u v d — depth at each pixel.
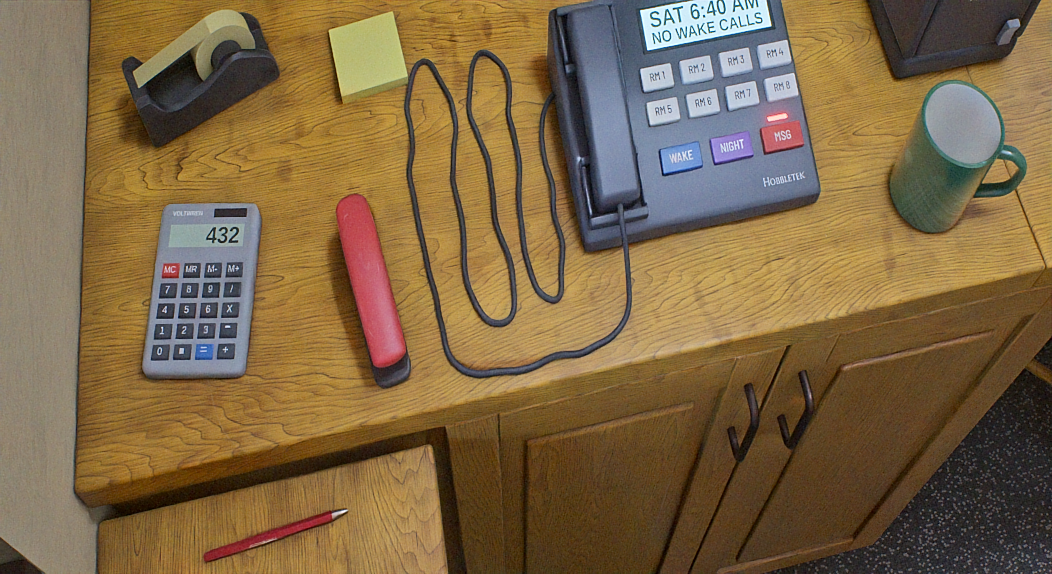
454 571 1.348
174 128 0.998
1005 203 0.991
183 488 0.959
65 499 0.851
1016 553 1.791
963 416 1.264
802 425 1.042
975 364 1.154
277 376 0.908
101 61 1.048
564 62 0.969
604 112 0.928
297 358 0.915
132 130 1.013
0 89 0.823
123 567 0.893
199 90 0.990
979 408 1.253
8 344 0.778
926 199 0.941
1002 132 0.905
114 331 0.924
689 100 0.973
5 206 0.804
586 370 0.914
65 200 0.940
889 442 1.284
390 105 1.029
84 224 0.970
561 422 0.990
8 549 0.743
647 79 0.975
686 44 0.990
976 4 0.974
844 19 1.082
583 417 0.993
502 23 1.074
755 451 1.187
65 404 0.877
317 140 1.011
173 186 0.987
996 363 1.145
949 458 1.861
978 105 0.932
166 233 0.945
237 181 0.991
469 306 0.938
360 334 0.926
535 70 1.049
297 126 1.018
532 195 0.988
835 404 1.132
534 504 1.161
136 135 1.011
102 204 0.978
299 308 0.936
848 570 1.776
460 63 1.052
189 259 0.935
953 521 1.813
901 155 0.963
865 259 0.963
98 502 0.887
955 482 1.842
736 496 1.306
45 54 0.935
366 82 1.028
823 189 0.995
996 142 0.912
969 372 1.170
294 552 0.900
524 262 0.958
